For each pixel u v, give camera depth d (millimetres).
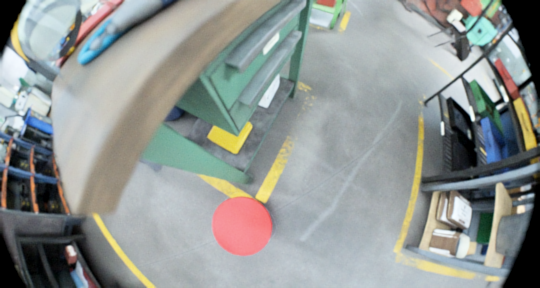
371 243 734
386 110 1032
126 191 944
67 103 88
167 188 941
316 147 973
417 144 915
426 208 744
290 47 416
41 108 1415
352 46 1304
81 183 55
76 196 52
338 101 1078
